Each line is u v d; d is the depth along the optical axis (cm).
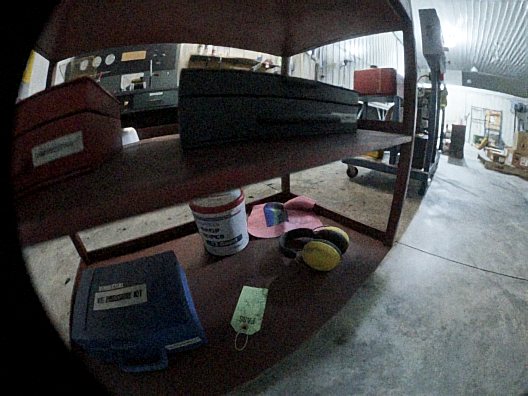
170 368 8.3
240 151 14.0
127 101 88.0
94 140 7.1
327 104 27.5
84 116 5.1
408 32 32.4
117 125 15.5
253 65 242.8
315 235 45.6
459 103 707.1
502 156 195.0
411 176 113.5
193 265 35.3
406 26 32.1
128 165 9.0
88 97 5.1
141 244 34.5
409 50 33.8
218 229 38.5
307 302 30.6
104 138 9.8
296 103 23.3
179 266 29.0
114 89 95.2
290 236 50.8
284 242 48.8
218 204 38.7
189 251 39.9
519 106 441.7
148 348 8.4
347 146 17.8
